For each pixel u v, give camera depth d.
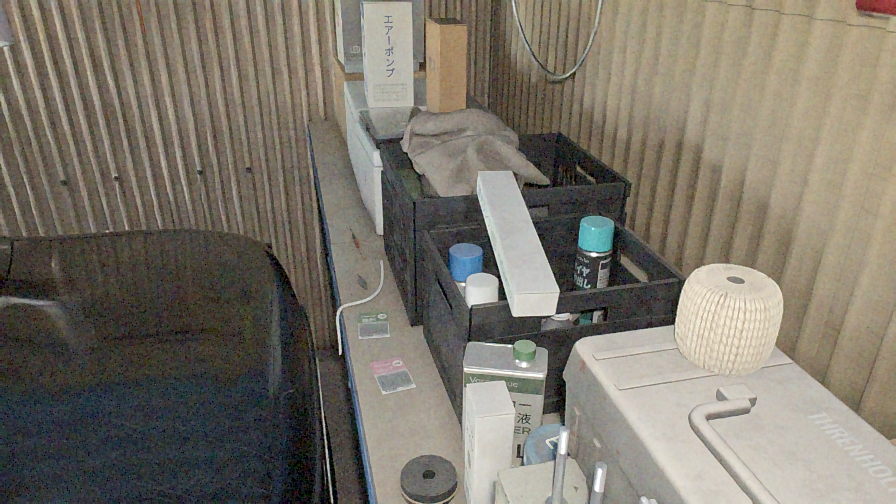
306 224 2.879
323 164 2.190
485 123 1.321
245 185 2.741
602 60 1.806
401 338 1.261
